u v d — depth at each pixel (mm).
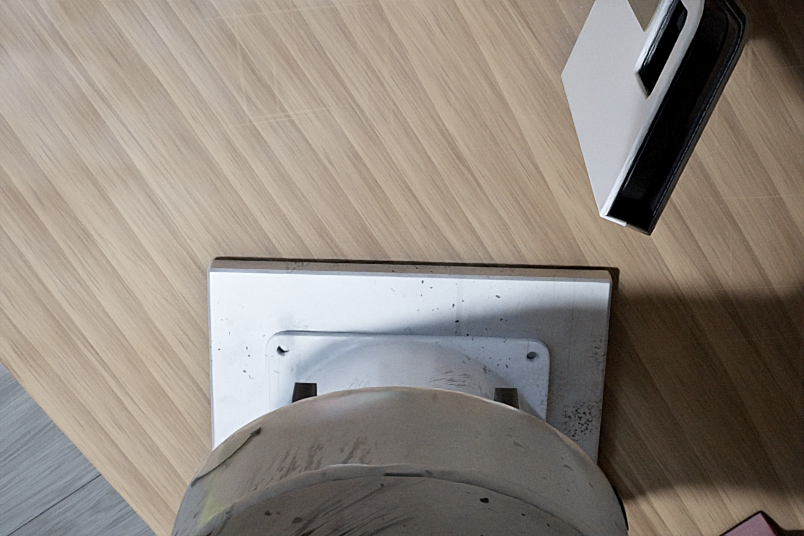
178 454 755
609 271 714
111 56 676
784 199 699
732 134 687
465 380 684
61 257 714
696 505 763
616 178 520
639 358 731
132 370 737
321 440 238
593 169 556
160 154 694
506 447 239
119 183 700
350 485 200
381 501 196
